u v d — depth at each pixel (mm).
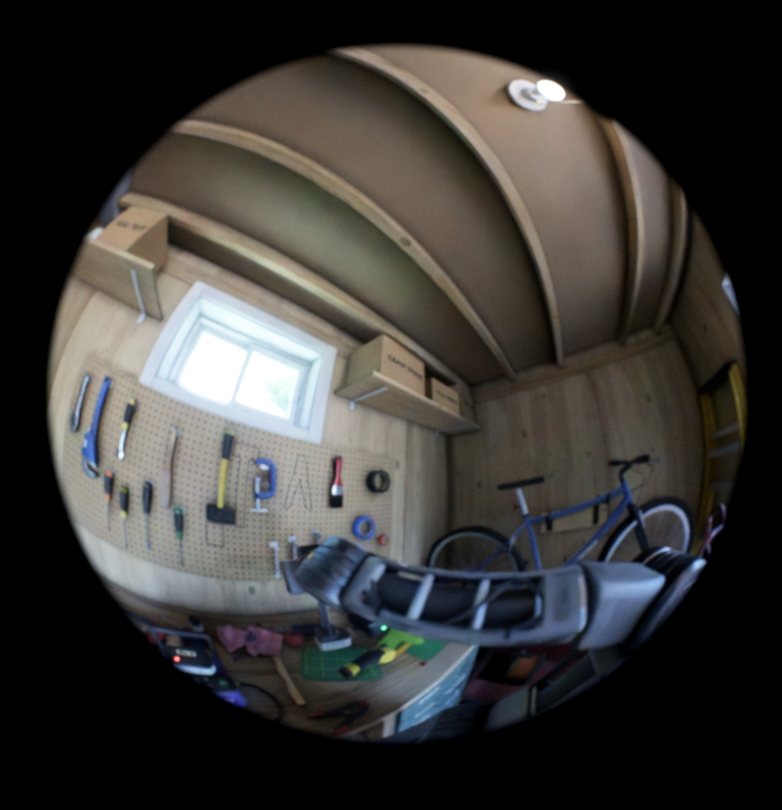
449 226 532
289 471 666
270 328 757
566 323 858
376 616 87
